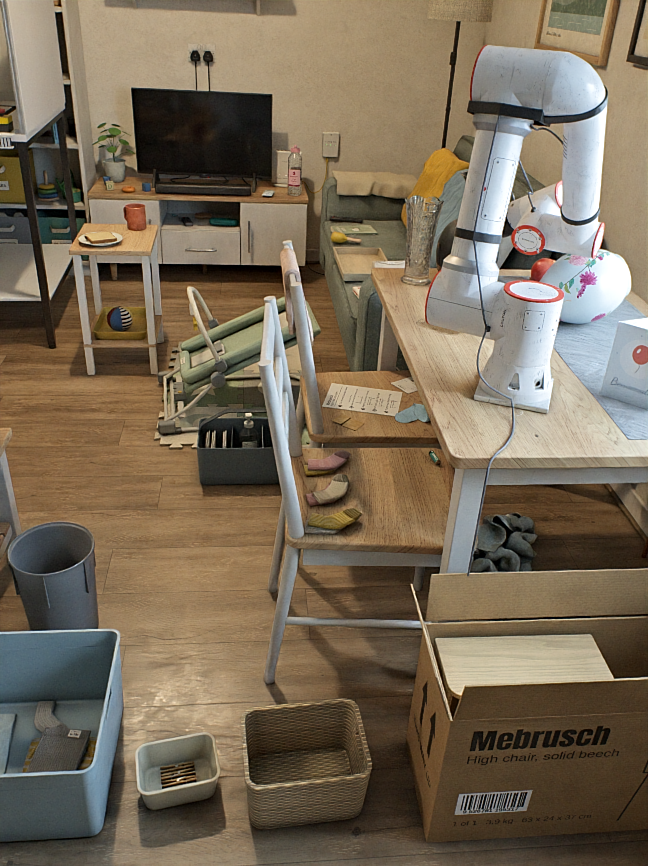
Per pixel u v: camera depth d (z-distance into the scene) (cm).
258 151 402.9
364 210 387.4
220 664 187.8
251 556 223.4
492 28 389.7
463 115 423.9
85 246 294.6
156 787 158.2
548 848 151.2
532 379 151.0
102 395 303.7
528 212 173.6
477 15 366.4
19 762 161.7
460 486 144.7
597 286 181.1
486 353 175.5
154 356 317.5
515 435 143.7
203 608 204.1
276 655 178.4
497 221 147.5
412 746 163.5
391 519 167.1
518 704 129.4
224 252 407.5
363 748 152.6
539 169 328.1
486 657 148.2
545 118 139.2
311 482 178.0
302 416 230.9
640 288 244.1
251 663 188.5
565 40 297.5
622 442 143.3
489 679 143.5
